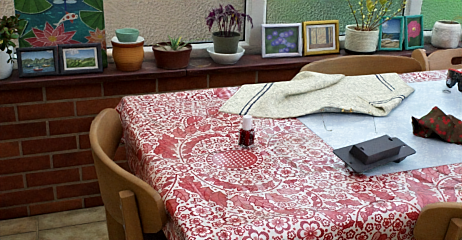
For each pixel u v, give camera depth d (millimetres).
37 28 2154
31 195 2307
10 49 2074
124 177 1022
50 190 2327
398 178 1123
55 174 2309
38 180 2294
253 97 1550
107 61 2276
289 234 931
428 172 1152
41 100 2176
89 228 2265
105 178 1096
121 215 1092
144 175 1178
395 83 1704
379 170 1152
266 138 1294
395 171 1150
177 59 2264
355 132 1340
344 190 1070
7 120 2160
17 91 2132
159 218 1002
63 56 2162
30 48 2112
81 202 2395
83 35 2217
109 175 1069
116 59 2223
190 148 1231
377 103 1516
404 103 1546
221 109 1454
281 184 1086
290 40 2506
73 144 2287
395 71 1889
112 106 2280
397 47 2676
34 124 2202
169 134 1300
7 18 2050
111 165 1058
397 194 1056
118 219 1113
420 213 989
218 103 1508
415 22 2703
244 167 1151
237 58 2367
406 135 1331
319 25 2551
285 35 2497
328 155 1216
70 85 2190
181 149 1225
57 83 2135
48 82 2122
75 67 2182
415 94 1622
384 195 1055
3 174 2238
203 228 921
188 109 1459
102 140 1273
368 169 1123
